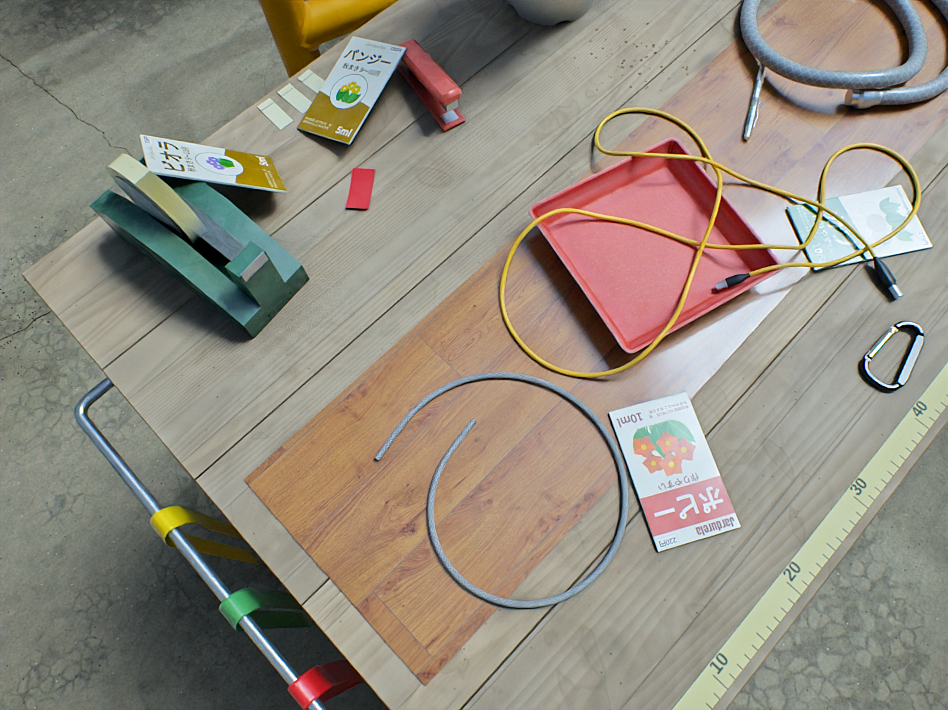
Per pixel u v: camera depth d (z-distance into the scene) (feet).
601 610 1.810
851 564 4.214
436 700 1.736
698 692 1.733
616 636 1.786
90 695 4.000
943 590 4.149
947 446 4.479
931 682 3.963
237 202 2.302
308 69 2.506
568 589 1.835
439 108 2.416
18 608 4.185
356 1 4.275
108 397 4.687
